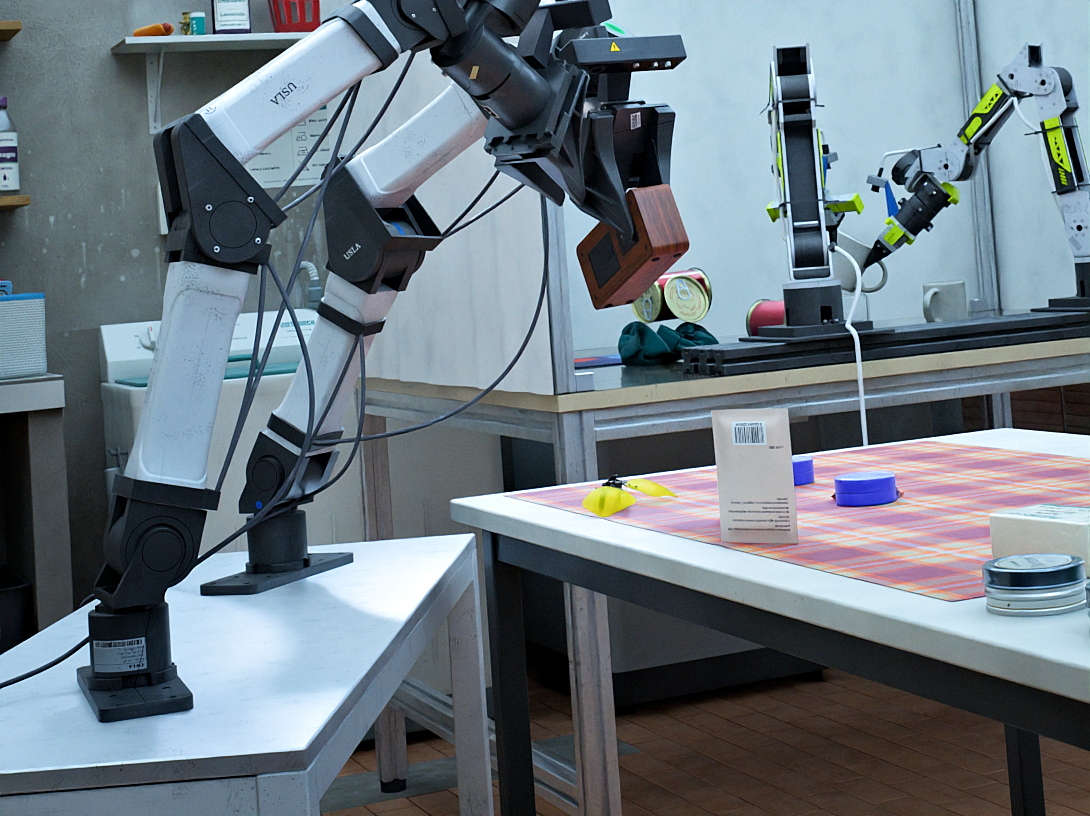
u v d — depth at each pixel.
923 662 1.380
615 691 4.454
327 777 1.498
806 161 3.407
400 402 3.789
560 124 1.885
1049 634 1.254
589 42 1.970
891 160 4.677
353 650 1.768
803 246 3.331
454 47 1.824
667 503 2.016
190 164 1.676
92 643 1.638
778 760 4.000
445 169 3.448
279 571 2.188
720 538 1.754
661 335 3.565
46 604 4.132
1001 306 4.723
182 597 2.135
